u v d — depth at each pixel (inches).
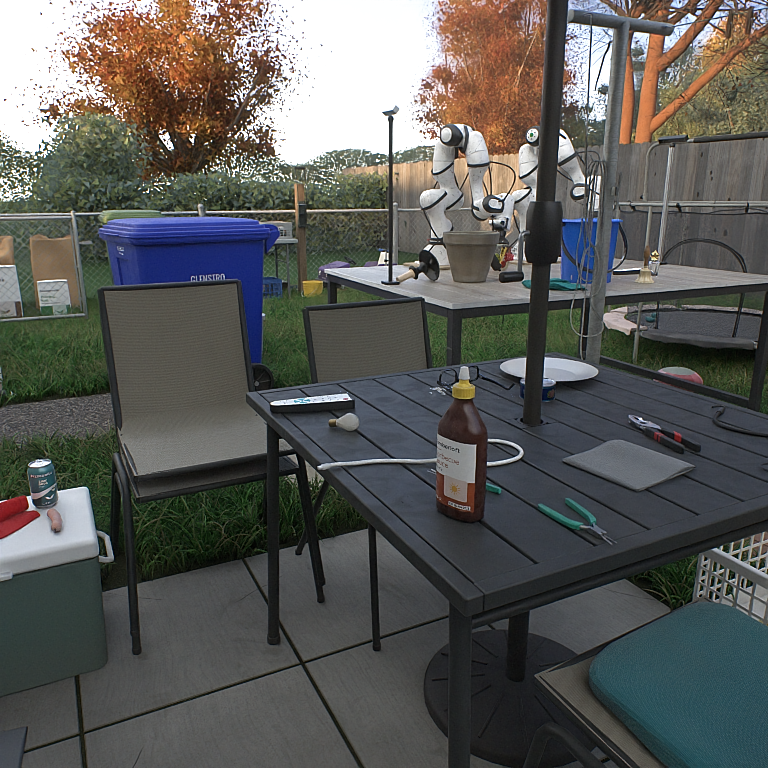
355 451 50.78
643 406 61.39
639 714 37.87
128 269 144.43
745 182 285.00
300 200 305.78
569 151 139.58
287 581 84.67
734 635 43.98
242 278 149.44
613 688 39.52
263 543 93.44
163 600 80.76
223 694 65.51
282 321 242.20
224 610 78.78
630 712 38.20
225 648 72.17
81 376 169.47
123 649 72.05
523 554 36.58
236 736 60.42
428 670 66.93
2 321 238.63
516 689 62.85
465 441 38.19
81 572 65.16
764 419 57.76
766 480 45.51
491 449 51.11
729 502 42.22
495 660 66.77
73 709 63.67
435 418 58.23
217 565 88.37
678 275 125.40
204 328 86.71
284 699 64.84
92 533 66.10
